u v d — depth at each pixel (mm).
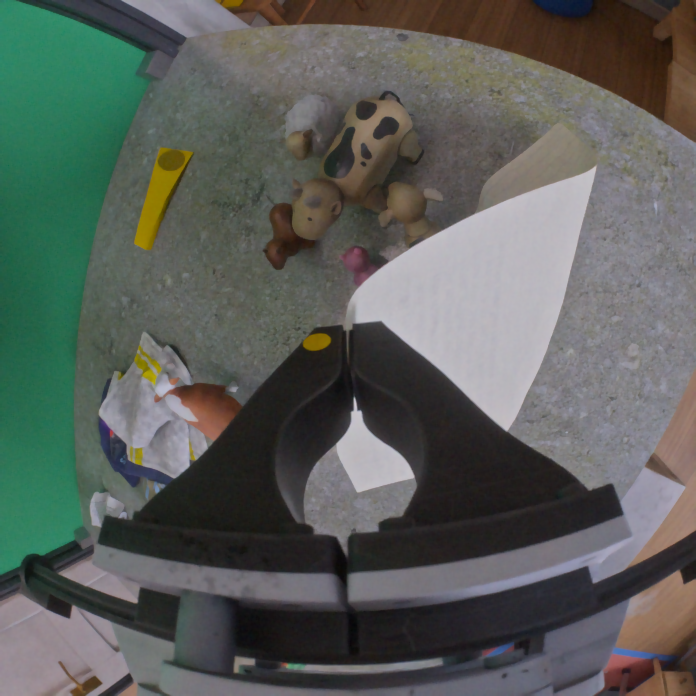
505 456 60
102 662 617
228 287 347
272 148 314
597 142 207
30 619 574
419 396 76
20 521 423
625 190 205
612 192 210
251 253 333
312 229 230
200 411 288
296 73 296
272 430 73
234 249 340
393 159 234
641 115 184
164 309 388
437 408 73
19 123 236
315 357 92
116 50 295
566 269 189
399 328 139
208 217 350
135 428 360
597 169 212
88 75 286
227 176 336
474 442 64
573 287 233
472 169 251
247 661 446
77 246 421
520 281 170
